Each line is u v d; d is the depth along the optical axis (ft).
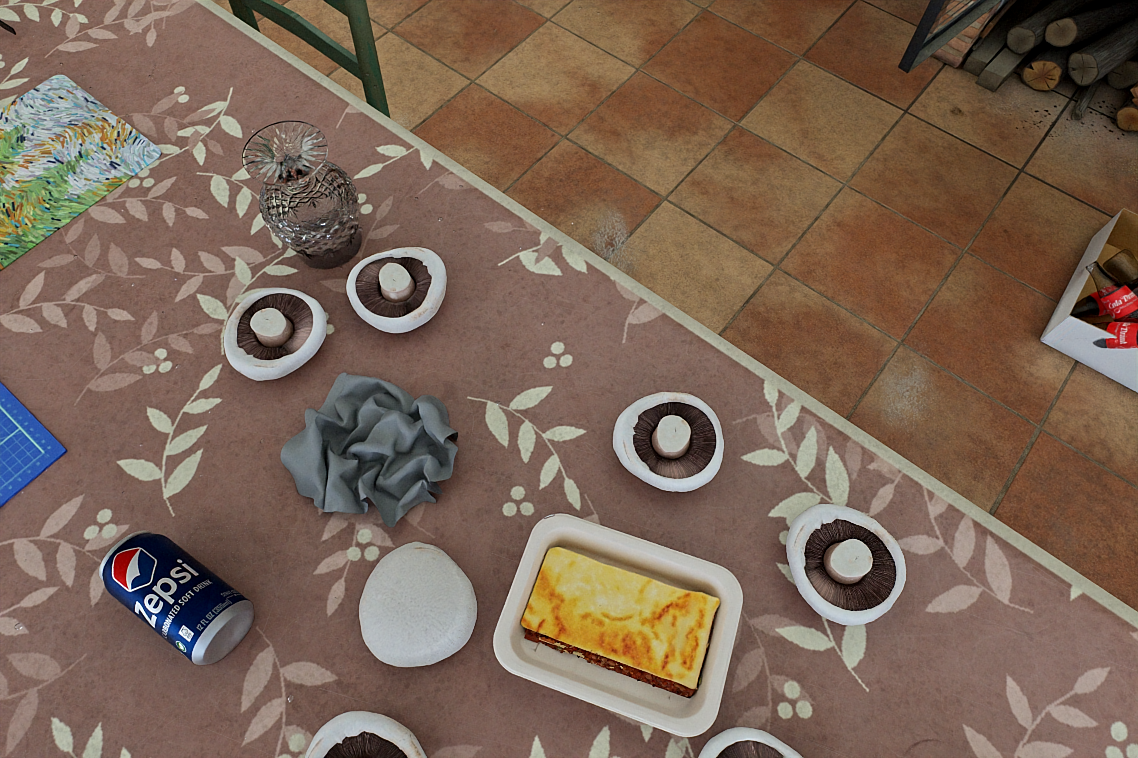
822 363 5.202
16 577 2.111
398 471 2.177
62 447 2.282
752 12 6.887
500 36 6.741
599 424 2.325
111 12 3.204
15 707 1.957
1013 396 5.083
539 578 2.041
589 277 2.553
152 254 2.626
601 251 5.643
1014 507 4.725
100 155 2.830
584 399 2.364
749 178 5.972
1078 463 4.861
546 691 1.973
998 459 4.874
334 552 2.143
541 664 1.950
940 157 6.072
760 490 2.223
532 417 2.337
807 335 5.305
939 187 5.928
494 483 2.238
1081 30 5.960
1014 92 6.411
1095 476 4.820
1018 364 5.196
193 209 2.718
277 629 2.046
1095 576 4.527
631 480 2.241
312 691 1.974
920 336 5.300
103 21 3.181
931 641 2.028
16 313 2.514
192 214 2.707
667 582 2.094
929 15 4.589
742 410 2.331
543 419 2.333
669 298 5.449
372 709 1.954
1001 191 5.908
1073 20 5.932
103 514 2.195
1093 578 4.522
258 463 2.268
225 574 2.115
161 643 2.030
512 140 6.161
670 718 1.829
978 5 5.244
